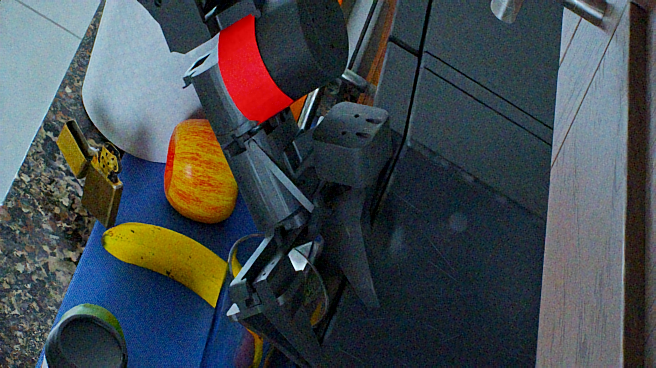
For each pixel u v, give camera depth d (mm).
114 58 1613
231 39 1214
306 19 1186
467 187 1352
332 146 1194
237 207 1663
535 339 1398
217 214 1590
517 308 1389
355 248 1314
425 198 1363
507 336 1401
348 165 1194
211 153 1575
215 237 1618
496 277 1381
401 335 1419
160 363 1473
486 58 1484
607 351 530
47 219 1532
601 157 629
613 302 543
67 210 1552
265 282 1205
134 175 1622
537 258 1367
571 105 715
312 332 1248
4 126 2004
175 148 1580
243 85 1209
